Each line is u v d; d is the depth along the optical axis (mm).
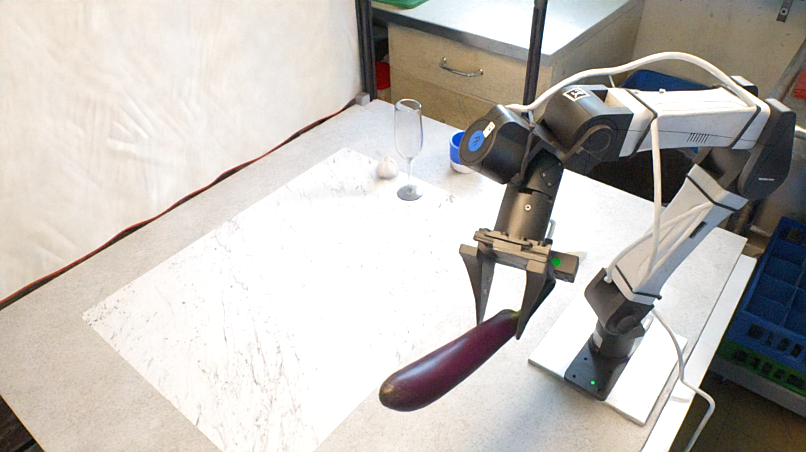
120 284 1054
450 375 576
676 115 581
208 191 1272
